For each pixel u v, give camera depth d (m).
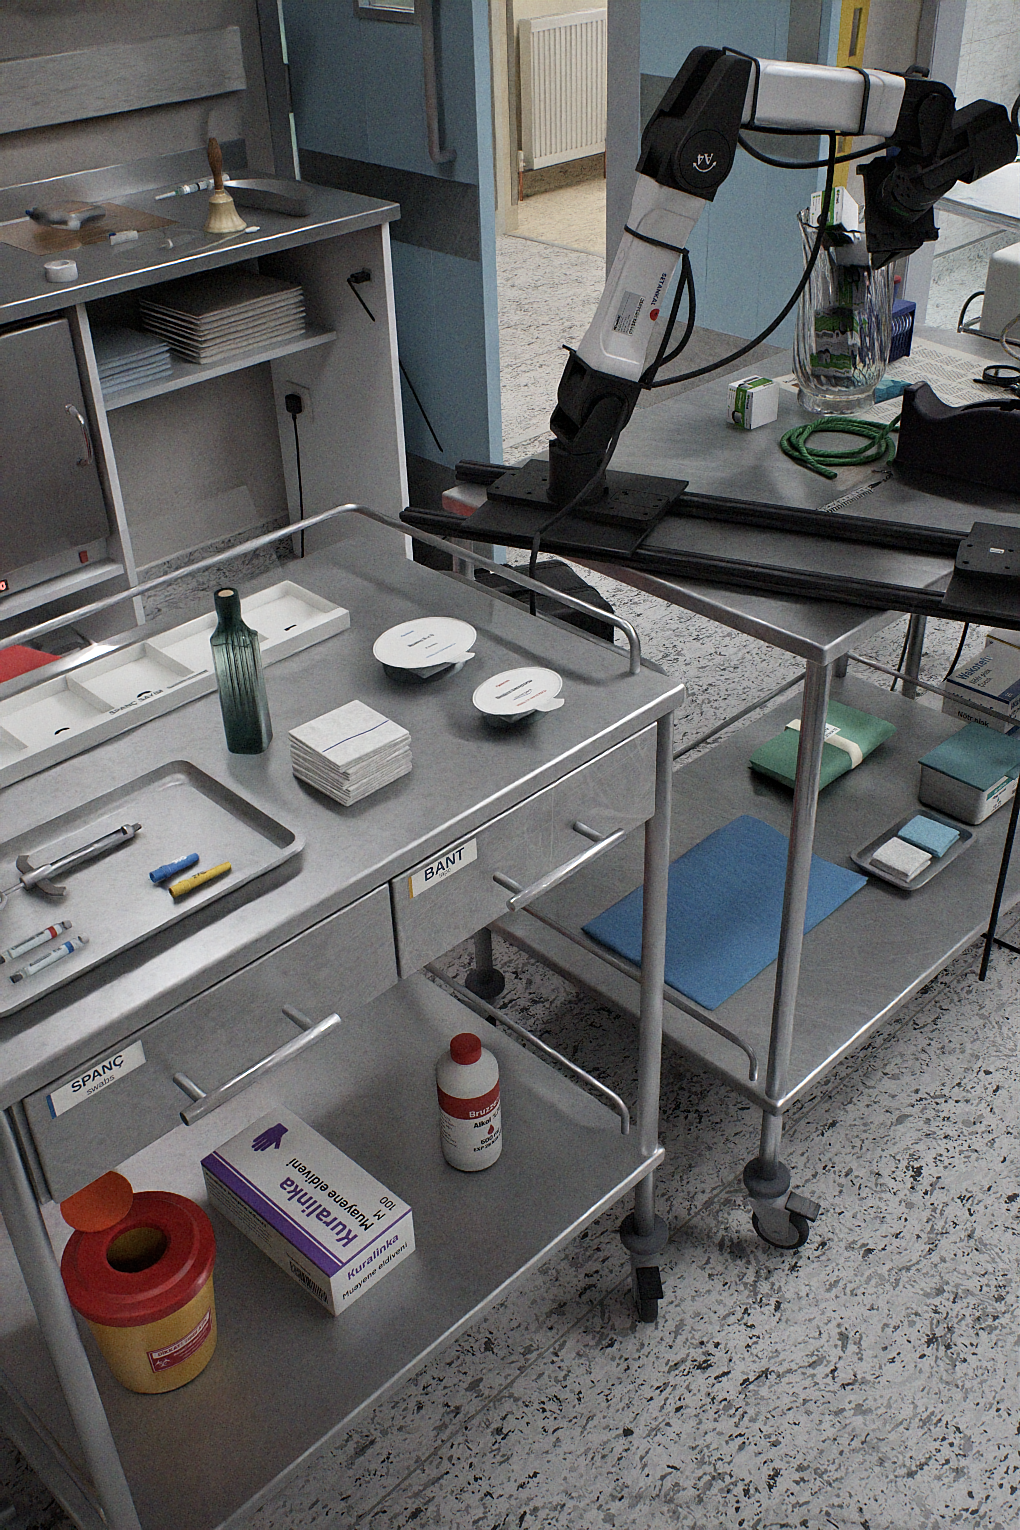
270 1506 1.642
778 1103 1.756
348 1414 1.439
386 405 3.138
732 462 1.779
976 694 2.554
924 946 1.979
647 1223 1.763
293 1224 1.545
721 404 1.942
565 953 1.990
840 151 4.661
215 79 3.012
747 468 1.763
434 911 1.220
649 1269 1.777
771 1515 1.616
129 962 1.057
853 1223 1.934
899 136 1.485
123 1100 1.048
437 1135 1.731
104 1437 1.185
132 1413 1.447
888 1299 1.837
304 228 2.739
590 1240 1.925
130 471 3.281
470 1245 1.600
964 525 1.614
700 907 2.054
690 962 1.964
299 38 3.097
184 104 3.034
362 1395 1.456
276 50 3.125
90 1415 1.161
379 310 3.023
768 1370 1.761
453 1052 1.608
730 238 3.907
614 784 1.337
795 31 3.522
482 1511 1.629
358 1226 1.540
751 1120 2.087
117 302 3.099
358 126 3.075
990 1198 1.961
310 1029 1.107
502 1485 1.653
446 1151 1.683
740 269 3.925
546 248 5.929
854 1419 1.706
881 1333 1.798
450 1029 1.876
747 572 1.499
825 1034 1.848
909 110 1.473
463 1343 1.805
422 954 1.231
